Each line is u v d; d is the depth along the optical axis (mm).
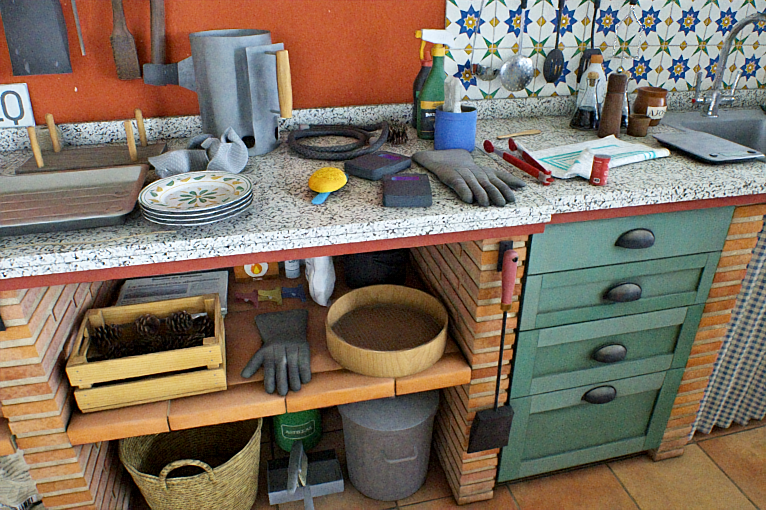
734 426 1772
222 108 1254
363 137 1393
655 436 1575
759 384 1655
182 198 991
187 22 1358
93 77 1363
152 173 1207
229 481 1349
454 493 1531
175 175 1059
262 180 1164
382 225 981
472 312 1253
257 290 1576
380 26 1471
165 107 1435
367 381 1241
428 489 1567
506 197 1049
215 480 1313
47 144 1309
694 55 1718
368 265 1524
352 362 1259
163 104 1431
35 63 1245
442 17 1497
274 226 958
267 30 1410
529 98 1641
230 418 1176
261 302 1533
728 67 1766
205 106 1272
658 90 1582
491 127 1554
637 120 1453
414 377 1253
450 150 1281
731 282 1374
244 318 1463
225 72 1217
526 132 1486
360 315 1477
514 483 1585
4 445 1076
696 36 1690
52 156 1257
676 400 1531
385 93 1556
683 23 1660
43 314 1063
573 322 1292
